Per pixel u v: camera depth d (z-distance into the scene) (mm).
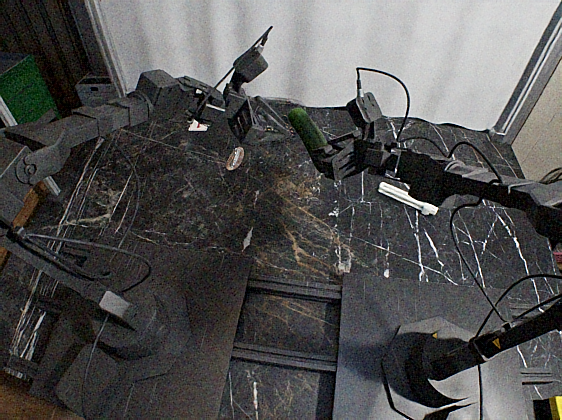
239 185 862
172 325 586
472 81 917
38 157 246
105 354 503
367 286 650
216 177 879
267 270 711
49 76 2270
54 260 330
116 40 983
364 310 619
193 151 943
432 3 748
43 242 741
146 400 508
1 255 772
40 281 674
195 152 940
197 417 496
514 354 553
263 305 662
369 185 868
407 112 449
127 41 981
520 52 792
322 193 848
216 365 552
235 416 530
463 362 396
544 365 565
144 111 399
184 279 654
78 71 2204
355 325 601
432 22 793
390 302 629
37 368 527
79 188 854
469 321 600
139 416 490
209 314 611
